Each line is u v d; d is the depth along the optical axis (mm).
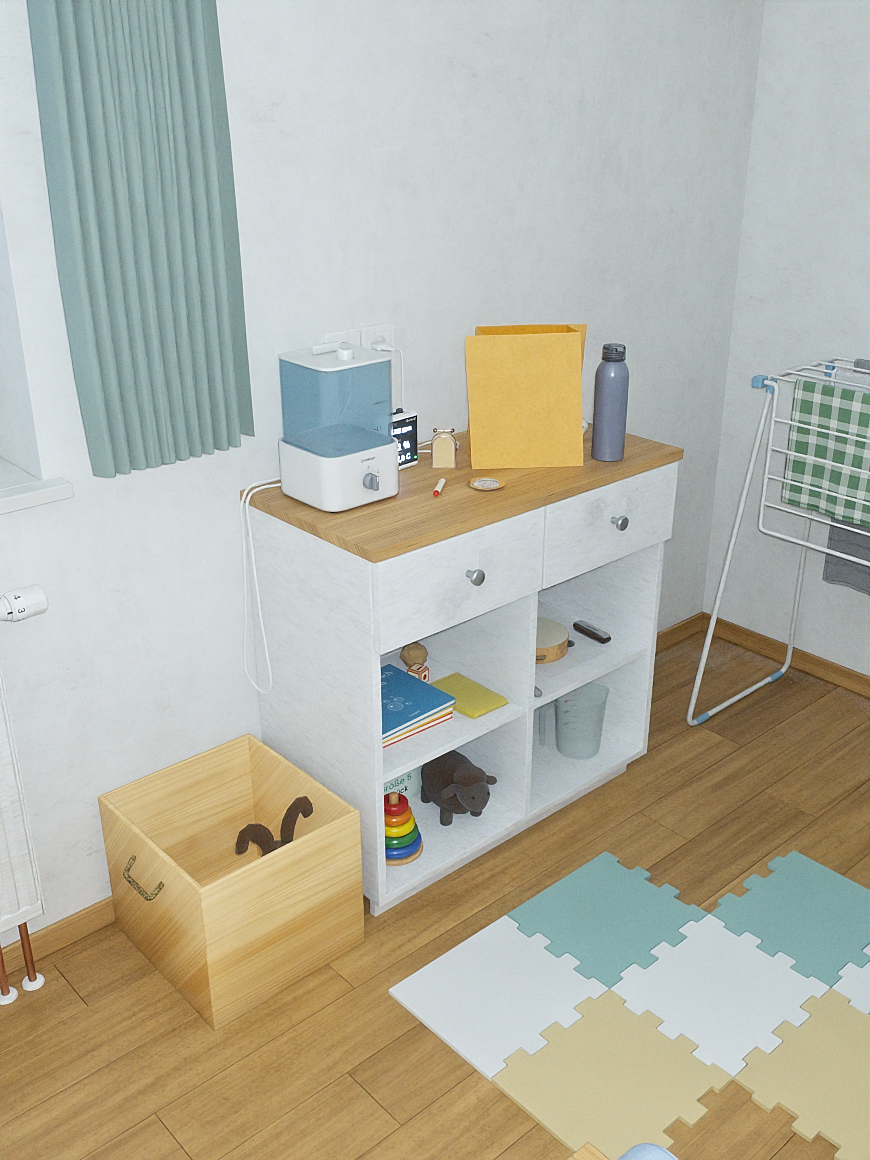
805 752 2755
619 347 2178
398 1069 1881
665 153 2623
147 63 1610
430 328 2304
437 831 2342
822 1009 1987
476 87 2196
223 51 1830
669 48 2526
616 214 2574
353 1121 1788
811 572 3032
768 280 2891
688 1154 1733
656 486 2312
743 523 3153
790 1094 1822
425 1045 1927
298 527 1985
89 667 2009
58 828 2068
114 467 1768
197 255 1770
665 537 2389
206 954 1887
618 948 2126
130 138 1627
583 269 2556
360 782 2081
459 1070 1879
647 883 2296
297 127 1961
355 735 2049
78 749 2045
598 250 2570
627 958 2102
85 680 2011
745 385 3027
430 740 2173
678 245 2757
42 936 2101
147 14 1593
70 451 1861
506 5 2185
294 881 1974
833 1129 1761
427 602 1960
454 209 2252
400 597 1911
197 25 1648
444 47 2117
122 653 2046
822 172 2706
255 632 2225
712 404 3059
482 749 2431
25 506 1790
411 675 2332
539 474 2186
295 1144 1749
